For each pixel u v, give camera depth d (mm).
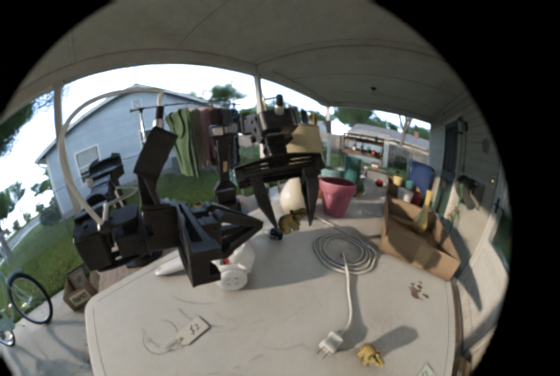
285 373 171
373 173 1390
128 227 143
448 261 181
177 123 1290
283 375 169
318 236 439
